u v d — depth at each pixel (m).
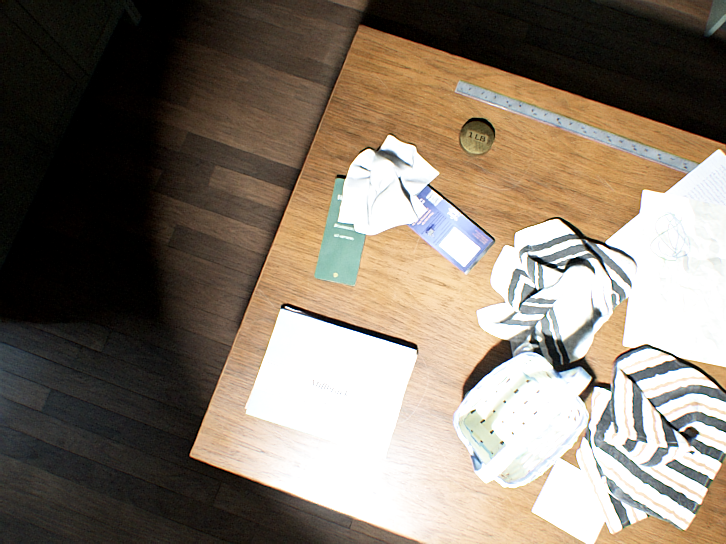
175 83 2.063
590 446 0.941
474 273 1.013
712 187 1.041
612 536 0.939
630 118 1.065
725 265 1.016
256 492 1.823
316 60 2.081
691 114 2.052
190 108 2.047
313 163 1.047
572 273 0.943
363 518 0.942
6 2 1.471
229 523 1.806
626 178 1.045
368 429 0.943
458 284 1.010
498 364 0.986
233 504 1.816
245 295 1.932
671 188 1.040
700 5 2.128
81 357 1.893
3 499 1.815
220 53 2.084
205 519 1.808
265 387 0.954
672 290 1.008
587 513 0.944
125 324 1.913
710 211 1.034
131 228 1.970
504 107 1.066
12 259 1.941
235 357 0.986
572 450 0.962
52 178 2.000
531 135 1.058
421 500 0.947
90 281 1.937
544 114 1.064
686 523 0.931
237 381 0.979
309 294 1.006
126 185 1.996
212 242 1.962
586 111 1.067
